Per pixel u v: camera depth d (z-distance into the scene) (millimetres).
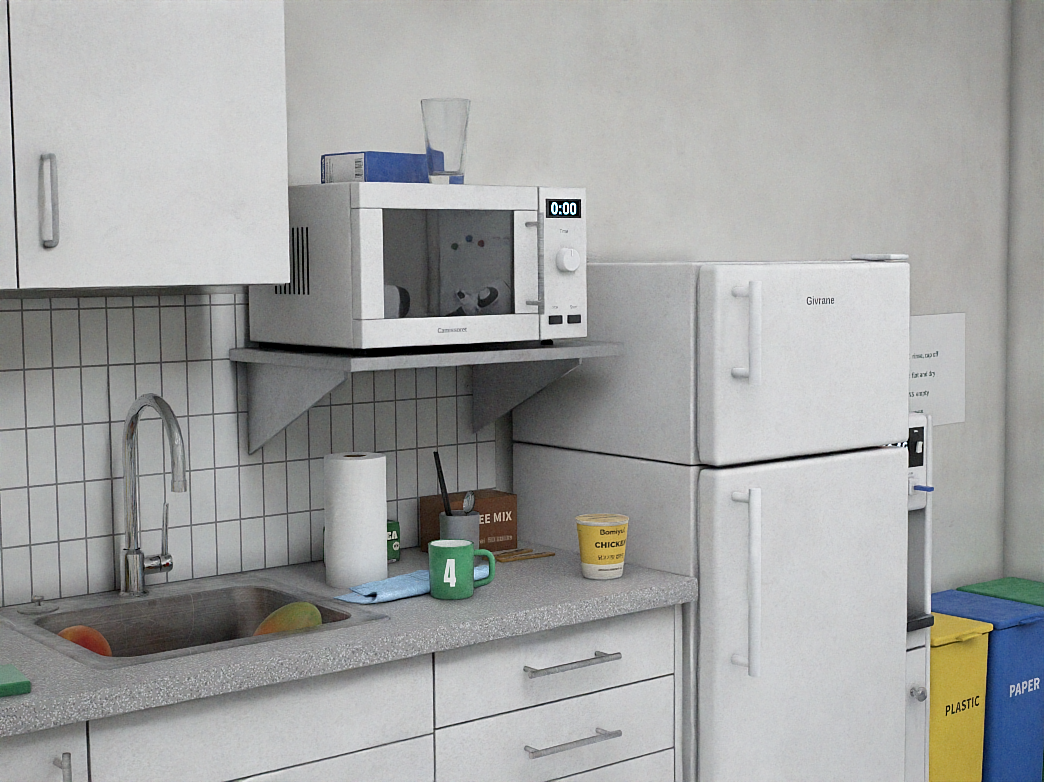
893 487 3147
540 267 2773
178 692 2230
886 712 3175
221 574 2926
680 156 3598
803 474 2979
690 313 2865
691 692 2922
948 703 3767
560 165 3381
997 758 3922
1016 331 4385
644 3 3503
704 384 2846
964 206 4259
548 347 2845
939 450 4254
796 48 3815
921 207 4146
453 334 2717
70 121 2365
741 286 2846
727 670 2882
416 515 3191
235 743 2337
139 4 2421
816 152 3881
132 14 2415
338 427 3064
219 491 2913
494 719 2638
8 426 2661
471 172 3236
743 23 3698
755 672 2842
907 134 4093
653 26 3523
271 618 2530
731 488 2860
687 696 2929
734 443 2858
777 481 2935
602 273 3047
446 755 2580
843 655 3082
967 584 4366
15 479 2673
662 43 3543
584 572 2873
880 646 3151
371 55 3071
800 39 3822
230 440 2921
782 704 2980
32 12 2319
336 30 3019
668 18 3550
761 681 2940
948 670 3756
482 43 3234
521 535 3296
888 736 3184
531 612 2622
